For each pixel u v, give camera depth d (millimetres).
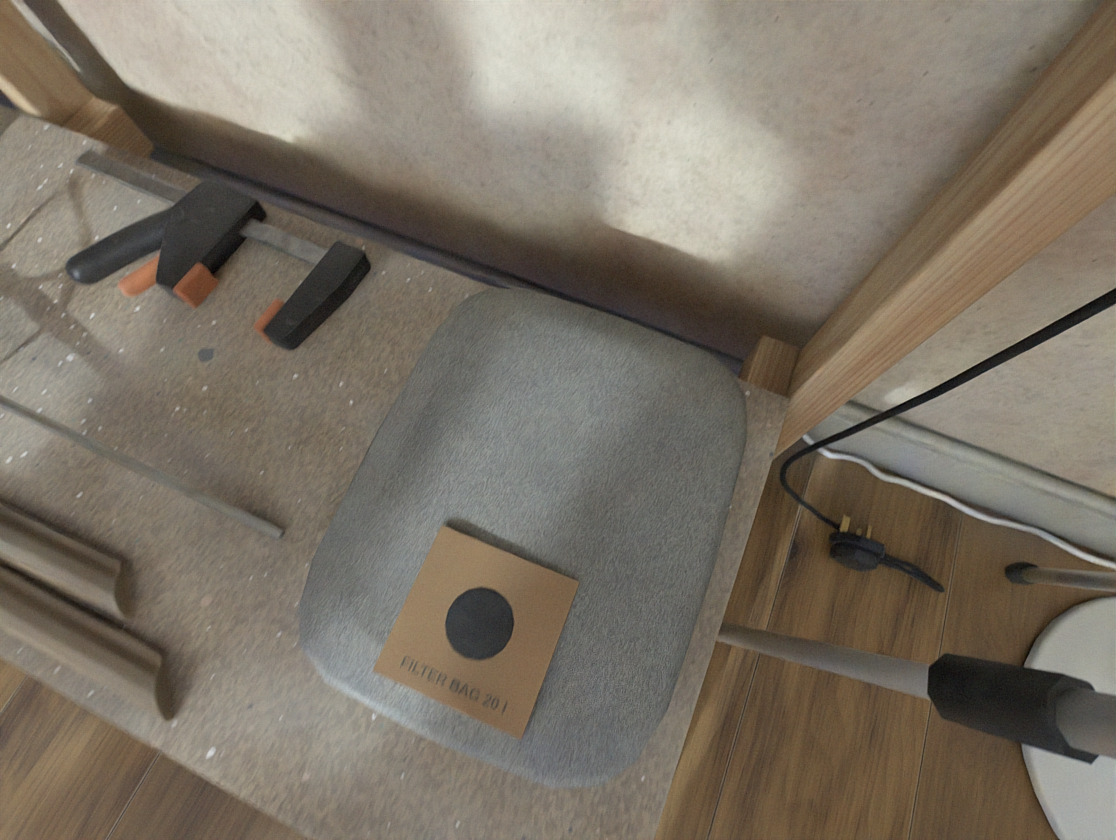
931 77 300
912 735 571
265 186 731
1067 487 569
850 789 554
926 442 593
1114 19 200
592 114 416
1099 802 527
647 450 382
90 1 542
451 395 401
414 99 479
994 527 652
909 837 539
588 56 374
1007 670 225
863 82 317
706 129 387
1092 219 331
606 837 344
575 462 379
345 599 345
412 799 352
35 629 378
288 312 461
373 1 407
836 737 571
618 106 400
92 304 495
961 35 278
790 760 564
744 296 530
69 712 585
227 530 418
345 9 424
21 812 551
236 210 506
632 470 377
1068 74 219
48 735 577
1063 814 529
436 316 488
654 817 348
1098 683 565
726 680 592
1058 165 219
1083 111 201
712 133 387
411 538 362
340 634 338
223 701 374
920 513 659
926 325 325
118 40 581
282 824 547
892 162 352
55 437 447
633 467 377
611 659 332
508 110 446
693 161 415
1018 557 638
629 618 341
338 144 584
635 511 366
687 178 432
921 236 309
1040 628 609
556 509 367
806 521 656
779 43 317
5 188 548
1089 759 199
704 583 355
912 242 320
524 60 398
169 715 368
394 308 491
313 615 345
